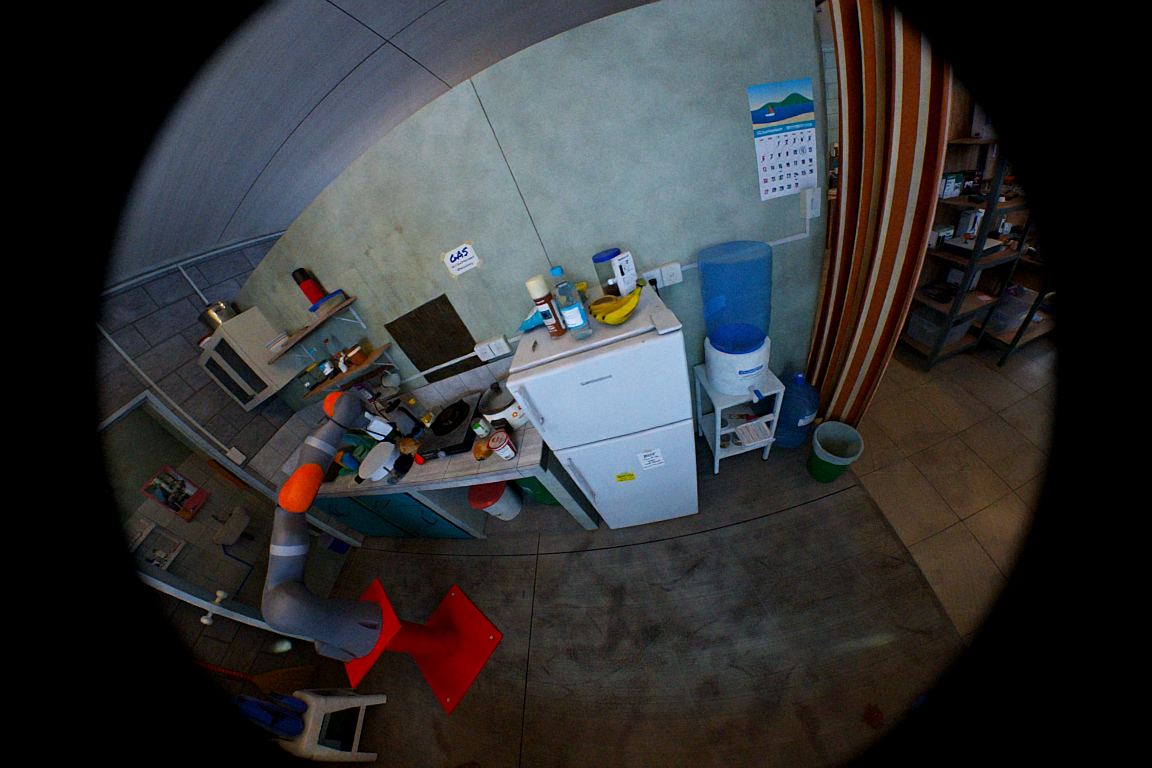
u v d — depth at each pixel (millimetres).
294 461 1549
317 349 1302
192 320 1039
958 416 898
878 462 1012
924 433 963
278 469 1427
